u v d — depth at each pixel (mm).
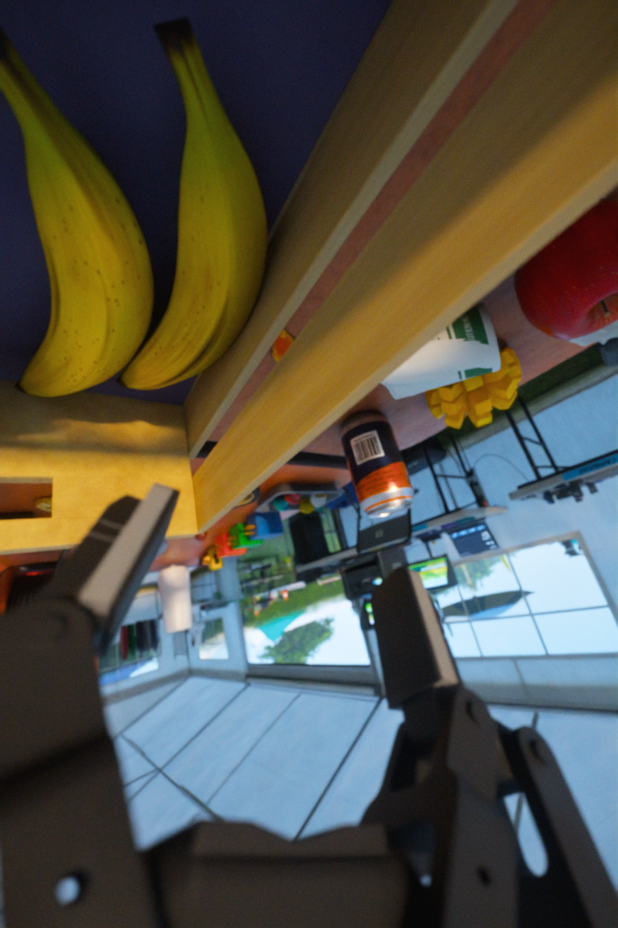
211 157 107
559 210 66
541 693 2285
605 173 60
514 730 79
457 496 2824
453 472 2860
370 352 108
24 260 145
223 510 209
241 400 308
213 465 220
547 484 1610
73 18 88
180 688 7066
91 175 102
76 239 113
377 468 357
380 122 105
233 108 116
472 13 80
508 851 51
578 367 2080
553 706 2200
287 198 151
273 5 95
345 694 3776
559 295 194
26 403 207
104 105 107
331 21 101
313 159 135
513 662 2431
